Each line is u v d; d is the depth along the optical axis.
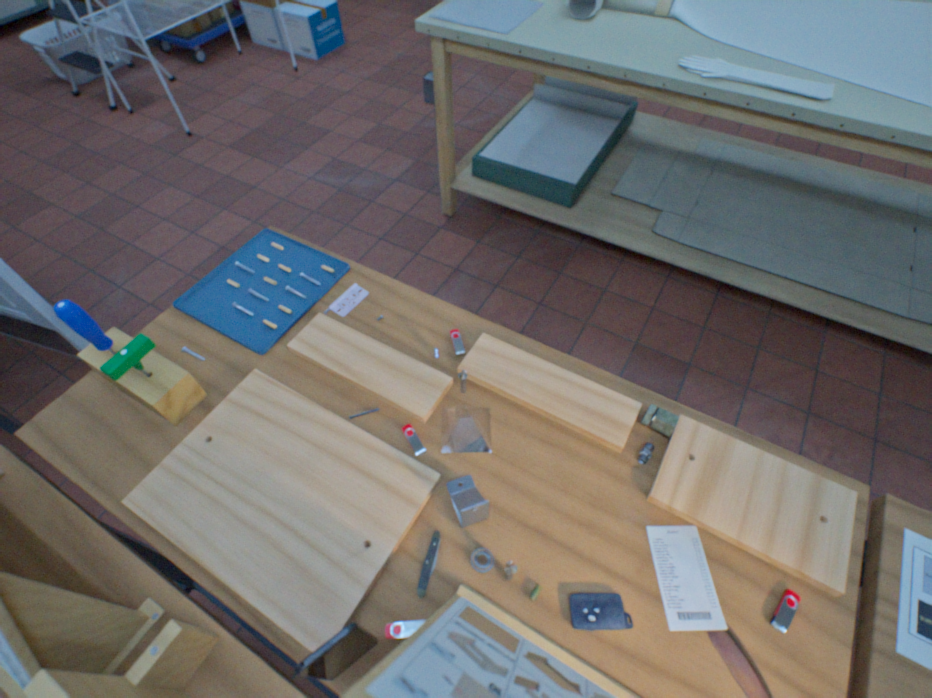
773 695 0.570
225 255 2.289
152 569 0.670
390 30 3.744
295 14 3.293
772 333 1.942
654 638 0.607
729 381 1.816
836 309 1.749
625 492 0.716
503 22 1.692
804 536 0.657
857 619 1.352
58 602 0.496
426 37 3.656
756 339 1.926
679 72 1.449
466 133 2.860
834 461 1.622
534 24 1.676
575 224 2.056
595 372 0.841
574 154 2.191
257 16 3.478
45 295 2.163
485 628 0.561
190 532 0.679
